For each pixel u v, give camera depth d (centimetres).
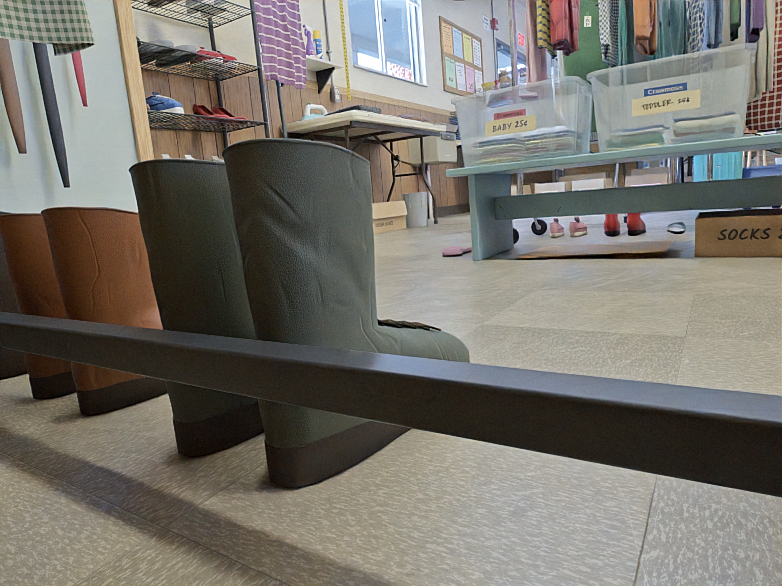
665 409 21.3
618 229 211.6
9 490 44.8
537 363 66.1
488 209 173.5
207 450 48.2
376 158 424.0
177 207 44.4
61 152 123.3
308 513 38.0
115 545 36.0
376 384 29.1
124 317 61.8
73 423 59.0
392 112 443.0
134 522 38.6
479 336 80.6
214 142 288.0
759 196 137.6
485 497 38.1
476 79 588.9
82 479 45.8
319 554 33.4
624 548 31.5
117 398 61.9
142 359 41.7
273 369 33.5
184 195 44.5
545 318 88.1
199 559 33.8
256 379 34.6
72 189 130.8
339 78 381.1
